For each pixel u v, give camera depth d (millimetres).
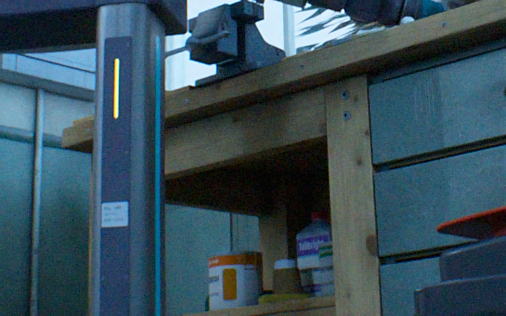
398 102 1699
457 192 1590
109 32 1513
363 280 1656
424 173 1635
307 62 1771
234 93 1859
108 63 1495
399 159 1675
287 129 1830
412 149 1660
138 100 1479
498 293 904
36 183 2788
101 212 1422
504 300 899
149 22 1533
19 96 2838
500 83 1591
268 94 1847
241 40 1899
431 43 1640
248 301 2059
